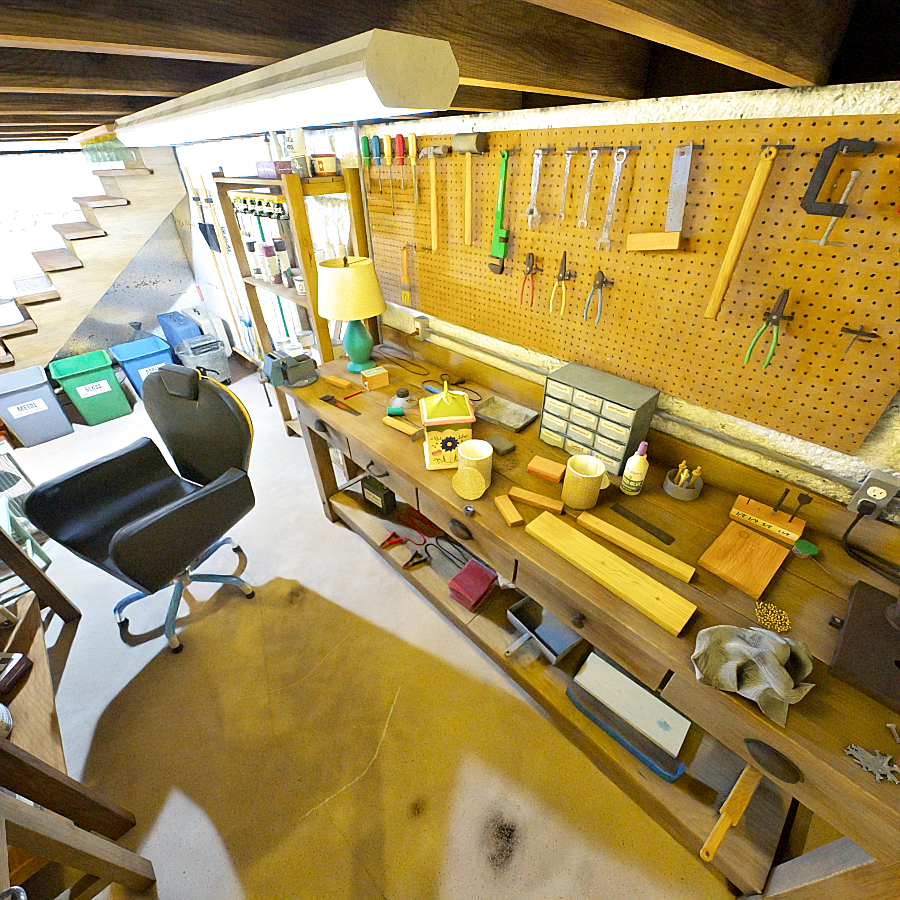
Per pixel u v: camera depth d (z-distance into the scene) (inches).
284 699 64.41
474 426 61.69
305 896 46.81
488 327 65.36
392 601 78.29
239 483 67.73
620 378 51.85
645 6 15.00
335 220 84.94
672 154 38.89
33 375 127.16
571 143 46.08
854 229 32.37
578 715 54.70
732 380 43.47
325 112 19.60
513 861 48.95
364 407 66.93
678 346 45.98
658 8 15.54
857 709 29.69
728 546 41.37
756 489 46.50
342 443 68.04
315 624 74.72
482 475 47.34
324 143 77.14
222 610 77.32
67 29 15.64
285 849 50.15
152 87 28.76
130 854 45.82
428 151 56.74
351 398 69.46
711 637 33.78
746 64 23.63
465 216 57.07
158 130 35.35
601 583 38.93
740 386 43.16
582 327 53.55
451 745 58.97
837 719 29.21
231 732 60.73
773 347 38.13
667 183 40.19
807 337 37.43
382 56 16.12
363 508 87.59
